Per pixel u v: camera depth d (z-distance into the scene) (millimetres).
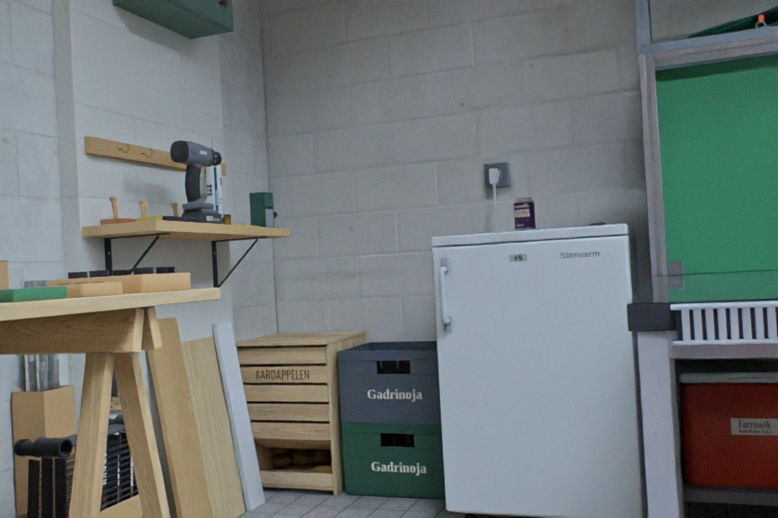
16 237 1911
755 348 883
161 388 2233
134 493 1870
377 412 2602
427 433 2540
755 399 2148
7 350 1291
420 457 2549
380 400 2598
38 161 1992
